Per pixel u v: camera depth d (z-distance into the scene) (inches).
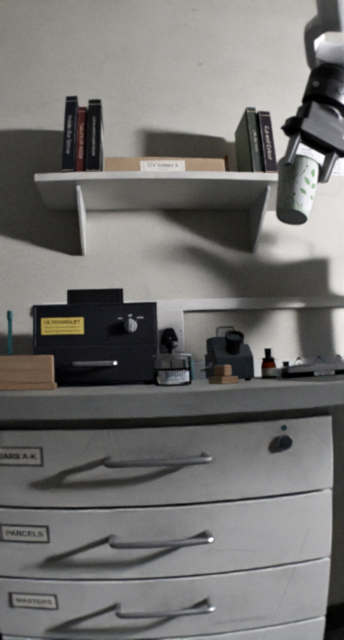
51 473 23.57
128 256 50.46
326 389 25.00
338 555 47.68
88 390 28.70
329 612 45.87
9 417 23.27
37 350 36.38
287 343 50.69
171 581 23.22
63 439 23.90
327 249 52.71
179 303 49.35
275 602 23.47
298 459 24.85
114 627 22.46
